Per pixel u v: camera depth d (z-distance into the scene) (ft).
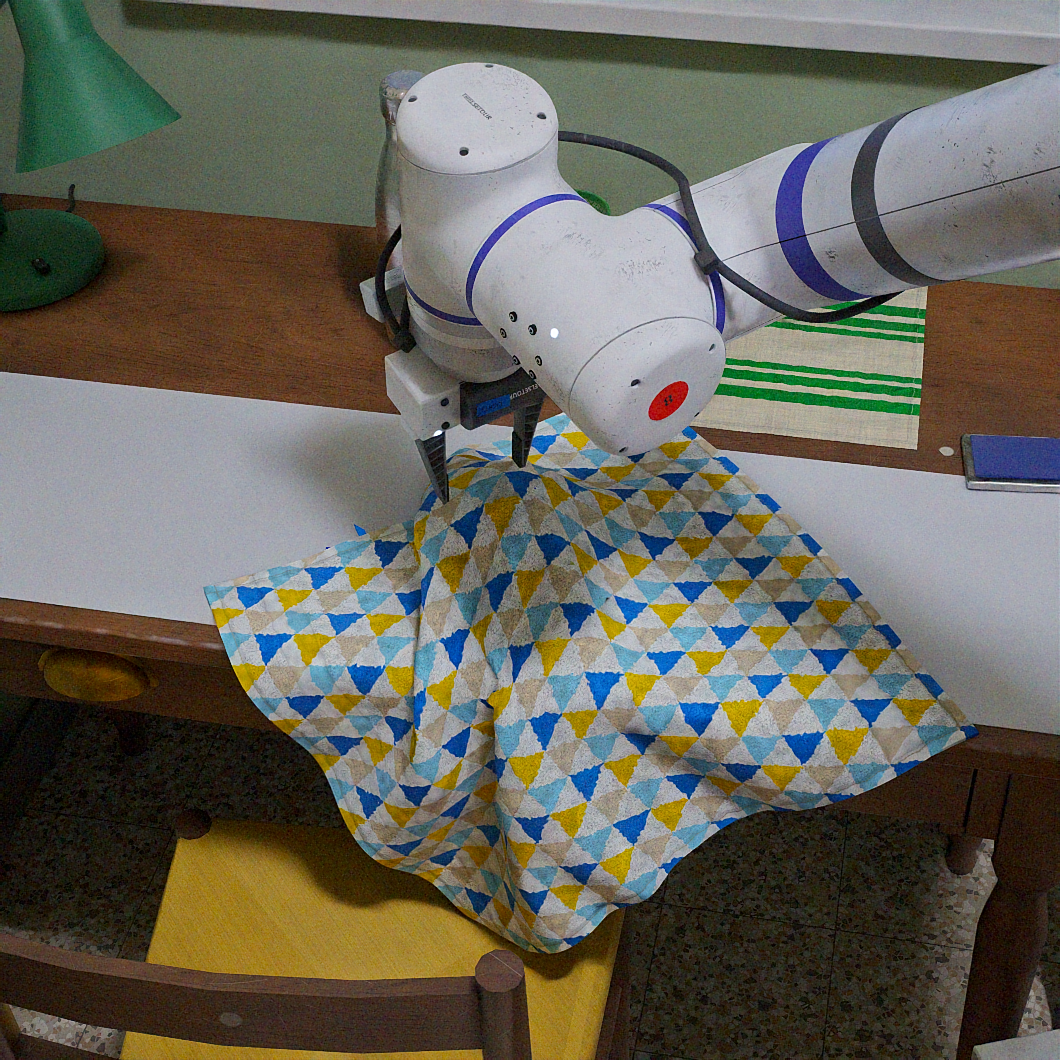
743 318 3.828
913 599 4.777
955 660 4.611
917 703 4.487
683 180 3.793
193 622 4.785
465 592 4.637
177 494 5.164
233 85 6.009
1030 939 5.022
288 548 4.984
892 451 5.234
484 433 5.333
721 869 7.328
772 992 6.896
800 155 3.690
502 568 4.635
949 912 7.147
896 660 4.597
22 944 3.670
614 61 5.683
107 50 5.021
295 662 4.672
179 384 5.552
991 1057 4.207
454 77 3.827
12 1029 3.941
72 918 7.228
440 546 4.667
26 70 5.000
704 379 3.693
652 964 7.002
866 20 5.343
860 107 5.616
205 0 5.720
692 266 3.721
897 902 7.188
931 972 6.945
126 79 5.008
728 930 7.110
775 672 4.576
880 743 4.427
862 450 5.240
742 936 7.087
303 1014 3.607
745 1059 6.687
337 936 5.290
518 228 3.729
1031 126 3.043
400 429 5.357
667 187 5.928
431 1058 4.984
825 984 6.917
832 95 5.609
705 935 7.095
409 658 4.636
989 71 5.460
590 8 5.480
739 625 4.703
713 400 5.424
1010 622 4.706
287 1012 3.607
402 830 4.912
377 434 5.342
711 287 3.739
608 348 3.564
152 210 6.292
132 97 4.989
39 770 7.718
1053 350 5.572
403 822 4.882
